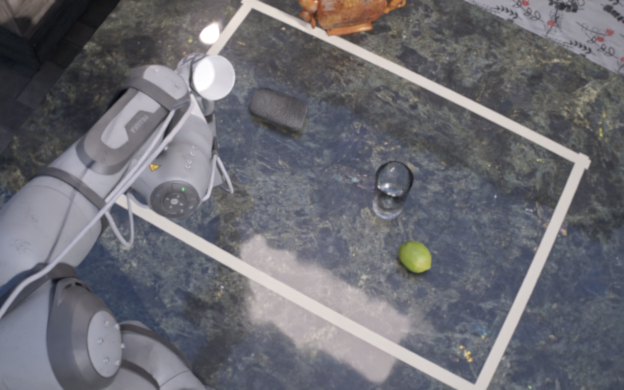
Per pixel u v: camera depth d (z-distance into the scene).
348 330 1.427
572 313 1.439
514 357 1.405
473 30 1.708
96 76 1.655
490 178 1.557
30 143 1.587
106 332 0.729
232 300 1.450
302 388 1.382
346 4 1.592
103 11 2.851
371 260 1.484
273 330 1.427
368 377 1.391
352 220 1.518
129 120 0.919
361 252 1.491
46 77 2.731
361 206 1.530
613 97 1.640
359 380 1.389
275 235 1.505
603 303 1.446
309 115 1.614
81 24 2.828
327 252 1.491
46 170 0.840
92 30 2.816
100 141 0.871
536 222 1.517
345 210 1.527
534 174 1.561
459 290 1.459
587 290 1.458
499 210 1.528
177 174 1.025
